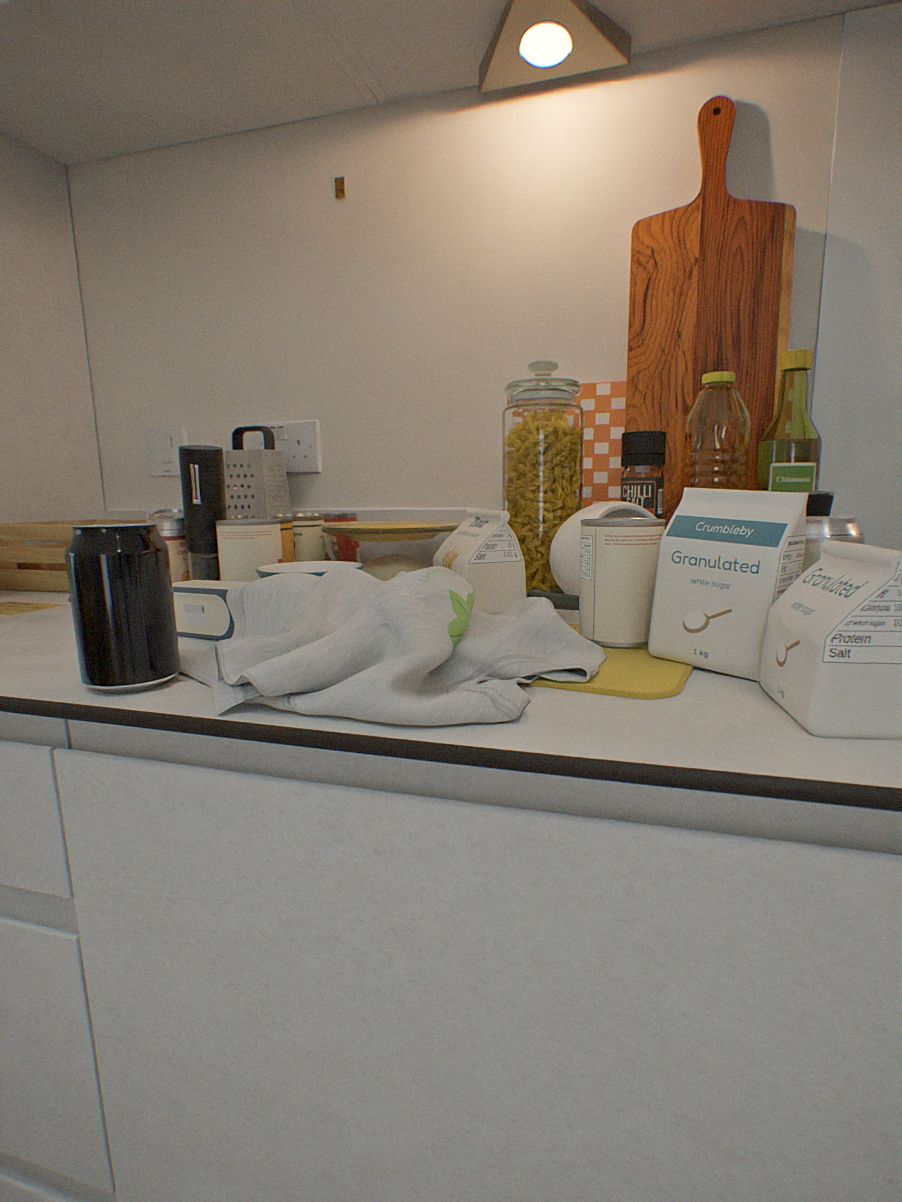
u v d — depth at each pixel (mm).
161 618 451
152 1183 523
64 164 1113
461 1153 427
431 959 405
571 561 731
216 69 869
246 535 732
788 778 305
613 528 534
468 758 350
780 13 779
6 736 500
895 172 789
